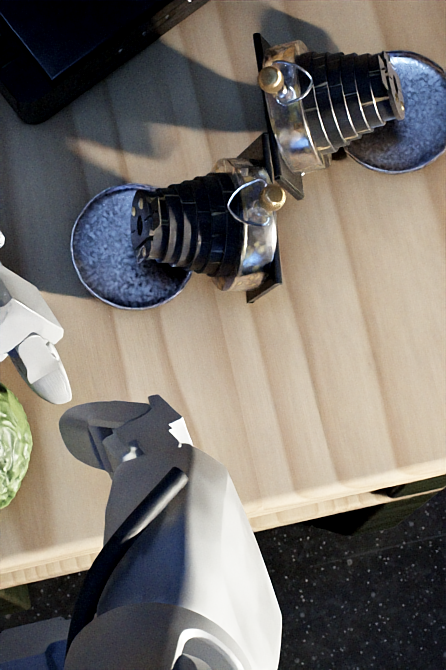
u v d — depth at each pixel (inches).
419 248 29.65
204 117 30.09
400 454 28.91
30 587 59.54
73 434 25.10
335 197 29.82
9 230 29.63
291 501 28.81
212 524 21.04
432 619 59.46
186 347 29.25
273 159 28.05
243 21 30.46
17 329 25.30
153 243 27.51
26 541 28.54
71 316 29.33
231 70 30.27
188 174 29.87
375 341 29.30
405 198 29.83
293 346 29.27
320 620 59.41
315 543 59.96
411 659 59.17
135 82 30.21
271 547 59.91
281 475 28.81
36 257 29.54
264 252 27.55
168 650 18.71
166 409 23.85
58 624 21.39
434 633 59.36
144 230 27.65
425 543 60.00
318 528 60.06
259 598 21.98
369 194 29.83
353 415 29.04
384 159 29.84
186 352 29.23
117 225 29.50
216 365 29.19
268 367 29.19
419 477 29.33
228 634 19.62
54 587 59.55
